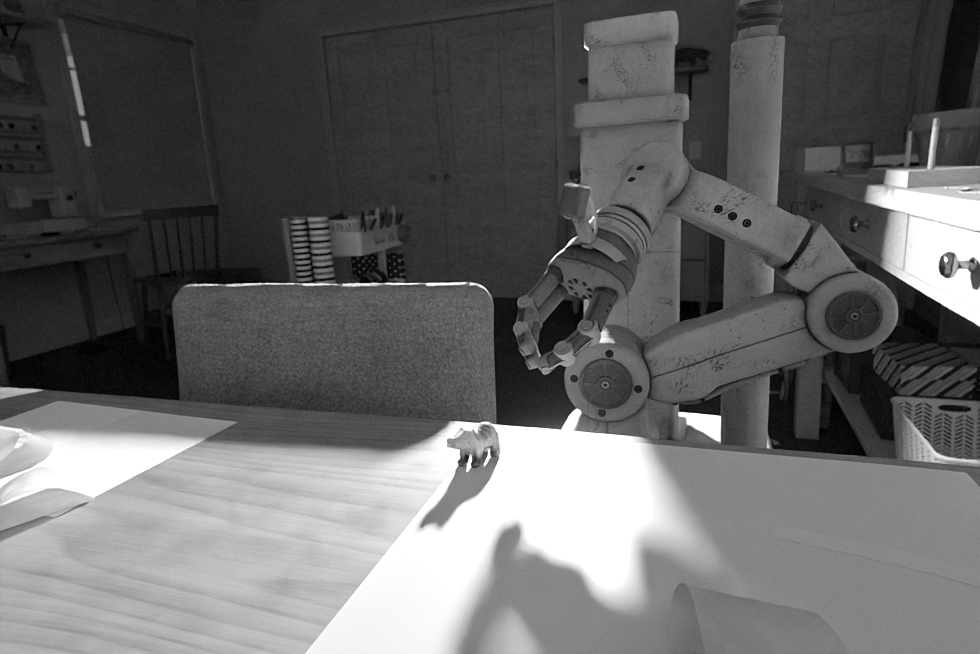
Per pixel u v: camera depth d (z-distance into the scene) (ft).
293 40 16.379
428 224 16.306
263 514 1.451
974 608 1.053
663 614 1.051
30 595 1.223
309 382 2.457
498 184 15.445
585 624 1.037
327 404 2.447
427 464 1.647
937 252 3.017
